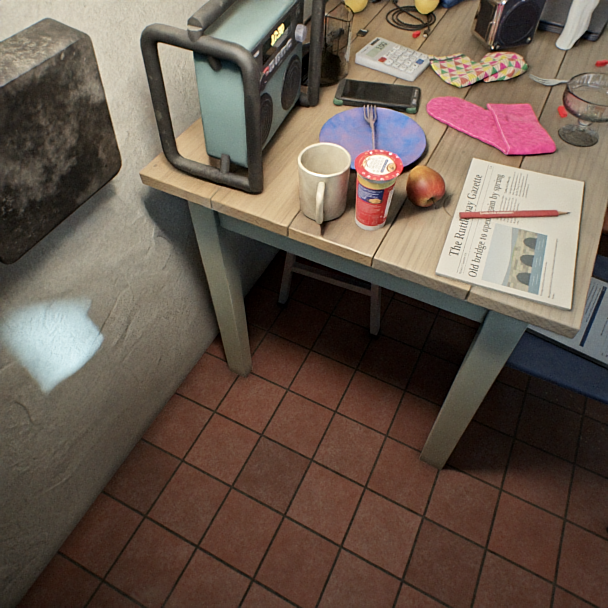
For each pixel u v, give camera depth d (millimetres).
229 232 1069
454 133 983
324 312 1652
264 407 1445
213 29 754
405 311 1653
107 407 1192
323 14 893
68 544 1234
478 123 988
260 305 1671
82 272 953
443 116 1003
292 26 856
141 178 922
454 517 1266
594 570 1199
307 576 1188
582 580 1187
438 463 1315
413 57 1127
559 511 1276
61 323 953
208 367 1527
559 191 869
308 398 1462
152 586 1179
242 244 1527
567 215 833
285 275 1550
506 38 1146
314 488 1308
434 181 810
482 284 745
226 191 883
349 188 887
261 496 1297
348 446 1375
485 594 1167
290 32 855
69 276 927
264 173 913
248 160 821
